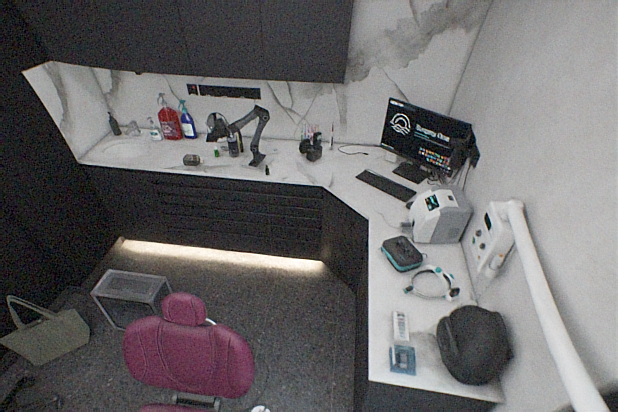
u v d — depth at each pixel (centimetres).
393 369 153.4
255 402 239.6
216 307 296.1
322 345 269.2
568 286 117.0
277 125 297.5
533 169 143.8
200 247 347.0
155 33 231.1
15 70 237.8
